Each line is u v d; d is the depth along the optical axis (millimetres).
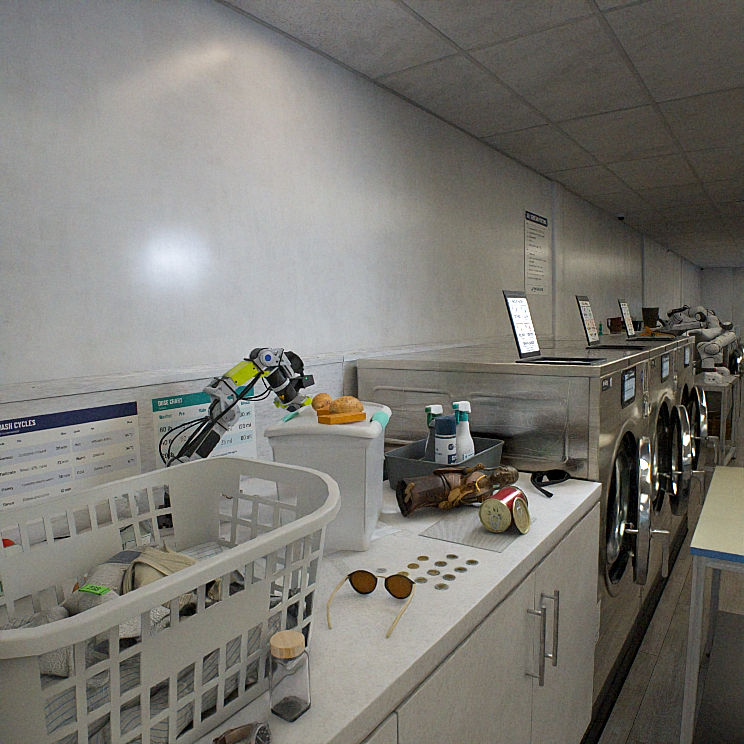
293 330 2453
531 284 4708
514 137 3789
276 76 2311
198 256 2041
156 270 1904
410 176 3163
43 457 1413
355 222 2776
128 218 1812
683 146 3991
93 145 1704
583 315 2731
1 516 847
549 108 3246
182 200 1975
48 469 1424
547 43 2442
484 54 2549
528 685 1348
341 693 818
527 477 1912
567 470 1900
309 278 2523
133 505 1029
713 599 2493
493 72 2747
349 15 2187
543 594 1384
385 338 3019
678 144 3935
